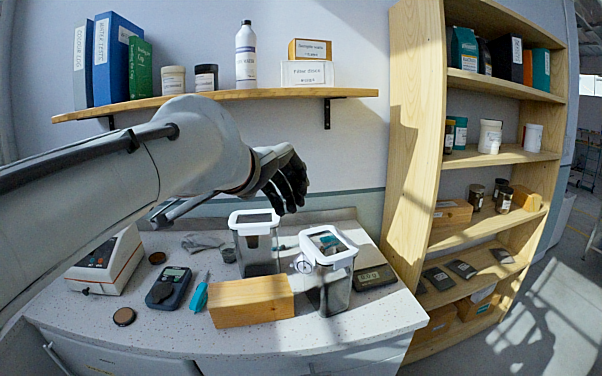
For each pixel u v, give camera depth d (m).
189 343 0.433
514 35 0.702
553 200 1.454
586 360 0.548
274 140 0.940
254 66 0.707
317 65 0.699
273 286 0.543
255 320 0.509
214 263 0.754
